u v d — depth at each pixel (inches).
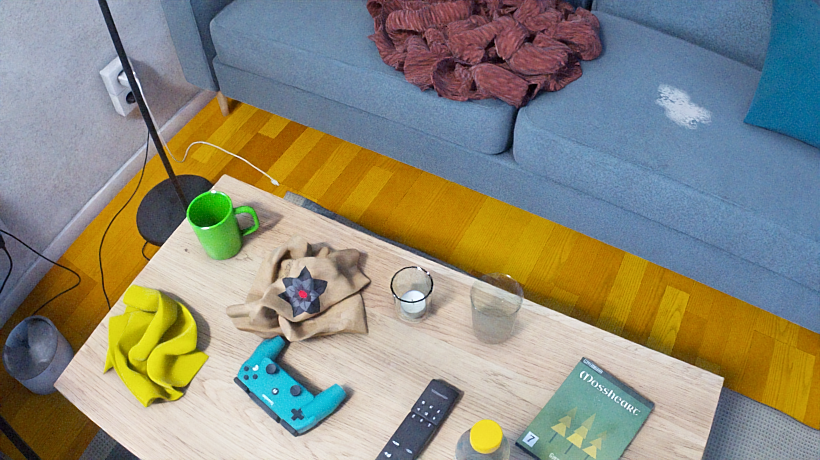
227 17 60.51
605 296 57.86
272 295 36.68
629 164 46.07
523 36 50.02
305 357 36.85
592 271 59.71
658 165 45.55
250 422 34.21
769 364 51.85
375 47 55.13
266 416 34.45
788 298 46.09
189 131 74.59
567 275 59.56
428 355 36.72
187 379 35.77
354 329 36.90
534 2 51.43
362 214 65.19
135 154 69.41
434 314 38.46
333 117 61.34
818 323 45.84
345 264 39.22
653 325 55.56
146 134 70.15
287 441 33.48
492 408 34.42
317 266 37.33
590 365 35.13
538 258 61.01
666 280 58.59
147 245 63.60
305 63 56.77
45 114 54.95
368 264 40.97
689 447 31.91
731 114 48.26
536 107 49.83
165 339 37.37
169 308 37.31
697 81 50.96
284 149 71.67
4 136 50.92
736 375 51.54
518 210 64.80
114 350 36.24
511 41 49.75
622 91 50.03
